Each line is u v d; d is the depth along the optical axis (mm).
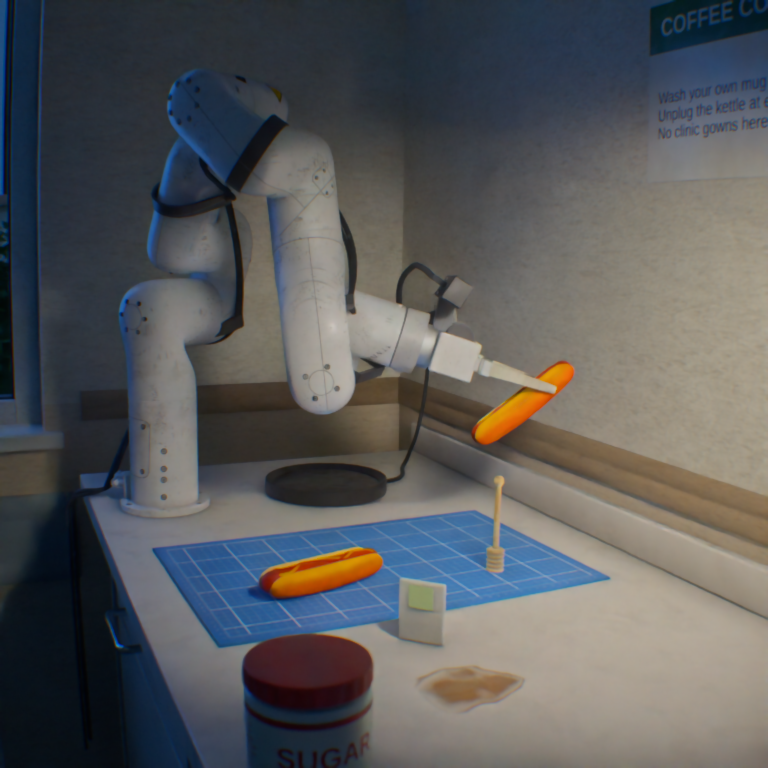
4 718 1529
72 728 1582
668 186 1044
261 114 1109
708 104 971
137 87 1486
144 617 894
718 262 977
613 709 725
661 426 1077
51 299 1477
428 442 1613
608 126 1140
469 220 1482
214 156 1035
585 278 1204
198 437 1611
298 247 1064
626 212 1118
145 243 1528
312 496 1295
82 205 1477
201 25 1513
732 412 968
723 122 952
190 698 732
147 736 1225
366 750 581
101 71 1458
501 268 1398
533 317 1323
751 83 910
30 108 1487
